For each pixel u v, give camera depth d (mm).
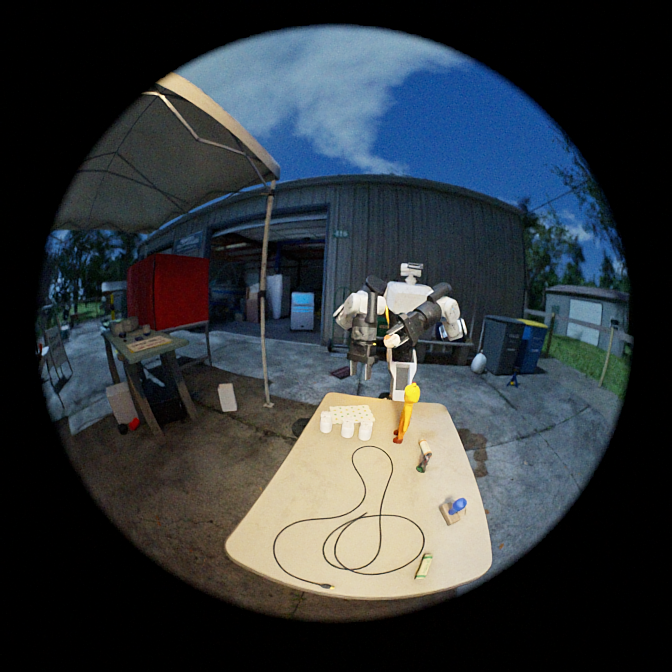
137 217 1431
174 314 1638
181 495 488
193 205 1568
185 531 253
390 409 679
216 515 473
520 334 2100
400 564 103
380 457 433
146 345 851
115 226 1104
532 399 1405
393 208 3194
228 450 1031
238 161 1175
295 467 387
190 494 532
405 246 3290
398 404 713
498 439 1018
